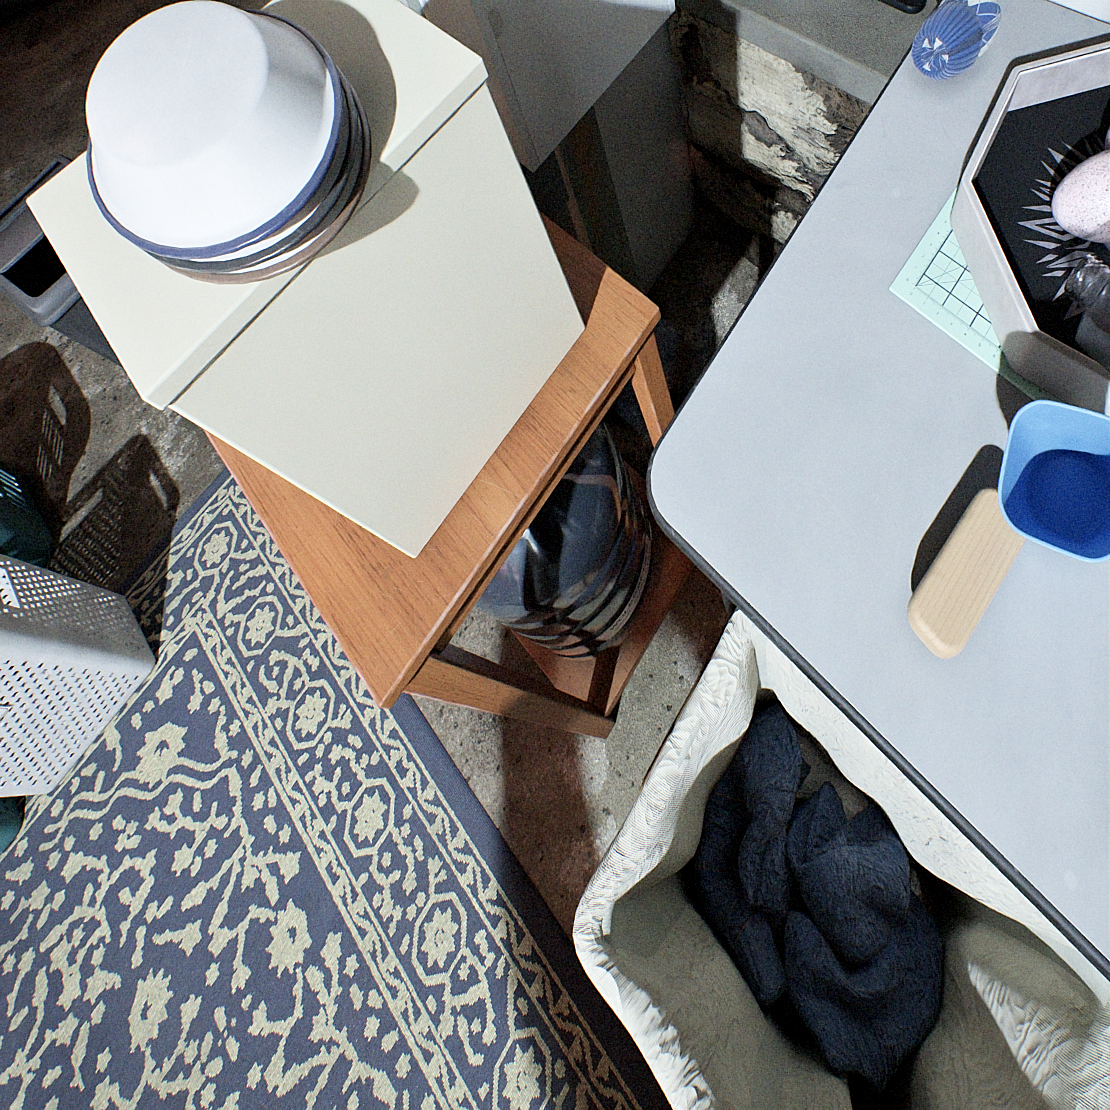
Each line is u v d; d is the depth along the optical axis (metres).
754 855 0.644
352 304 0.342
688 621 1.123
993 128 0.493
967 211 0.471
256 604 1.228
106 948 1.002
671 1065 0.403
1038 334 0.409
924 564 0.396
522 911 0.959
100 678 1.145
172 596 1.257
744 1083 0.447
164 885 1.032
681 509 0.431
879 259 0.504
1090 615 0.372
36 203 0.338
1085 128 0.527
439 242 0.377
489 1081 0.877
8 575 1.034
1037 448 0.382
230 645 1.198
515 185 0.412
